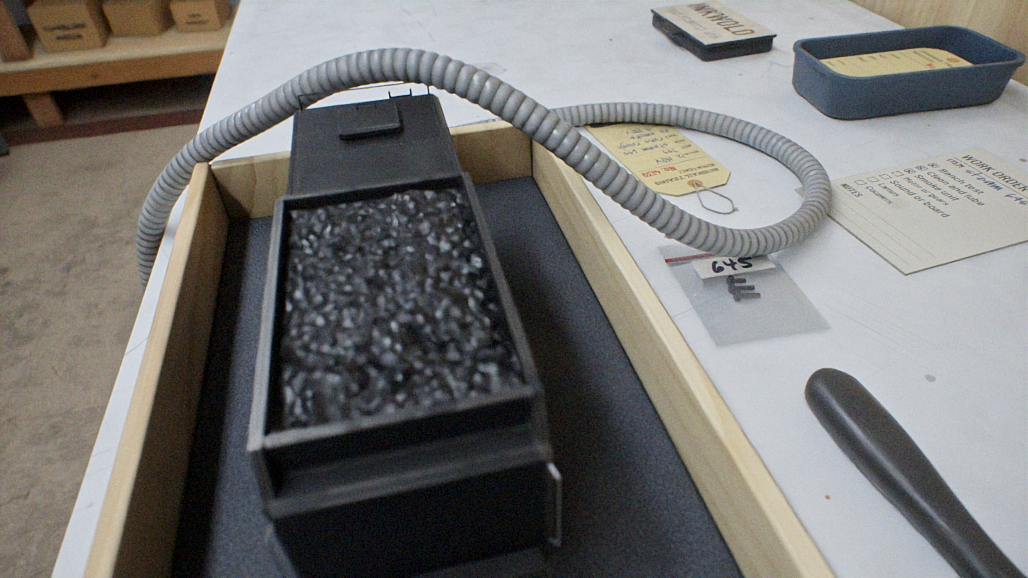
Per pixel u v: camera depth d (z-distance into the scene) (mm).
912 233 384
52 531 1275
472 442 156
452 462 152
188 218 322
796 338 323
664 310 260
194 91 2914
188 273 294
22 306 1804
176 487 238
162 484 226
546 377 280
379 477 149
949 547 228
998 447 271
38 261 1963
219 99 568
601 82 570
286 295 188
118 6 2616
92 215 2151
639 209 312
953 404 289
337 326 170
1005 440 274
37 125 2695
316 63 626
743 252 340
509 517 166
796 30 653
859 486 259
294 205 224
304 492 147
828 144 473
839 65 522
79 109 2804
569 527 227
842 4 710
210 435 262
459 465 151
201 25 2699
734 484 209
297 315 176
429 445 156
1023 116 496
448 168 257
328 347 165
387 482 149
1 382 1585
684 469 243
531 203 386
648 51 622
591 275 326
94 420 1485
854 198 414
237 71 616
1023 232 381
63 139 2588
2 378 1596
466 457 153
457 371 162
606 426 259
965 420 282
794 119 504
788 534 185
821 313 336
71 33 2544
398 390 158
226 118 348
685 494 235
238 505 237
